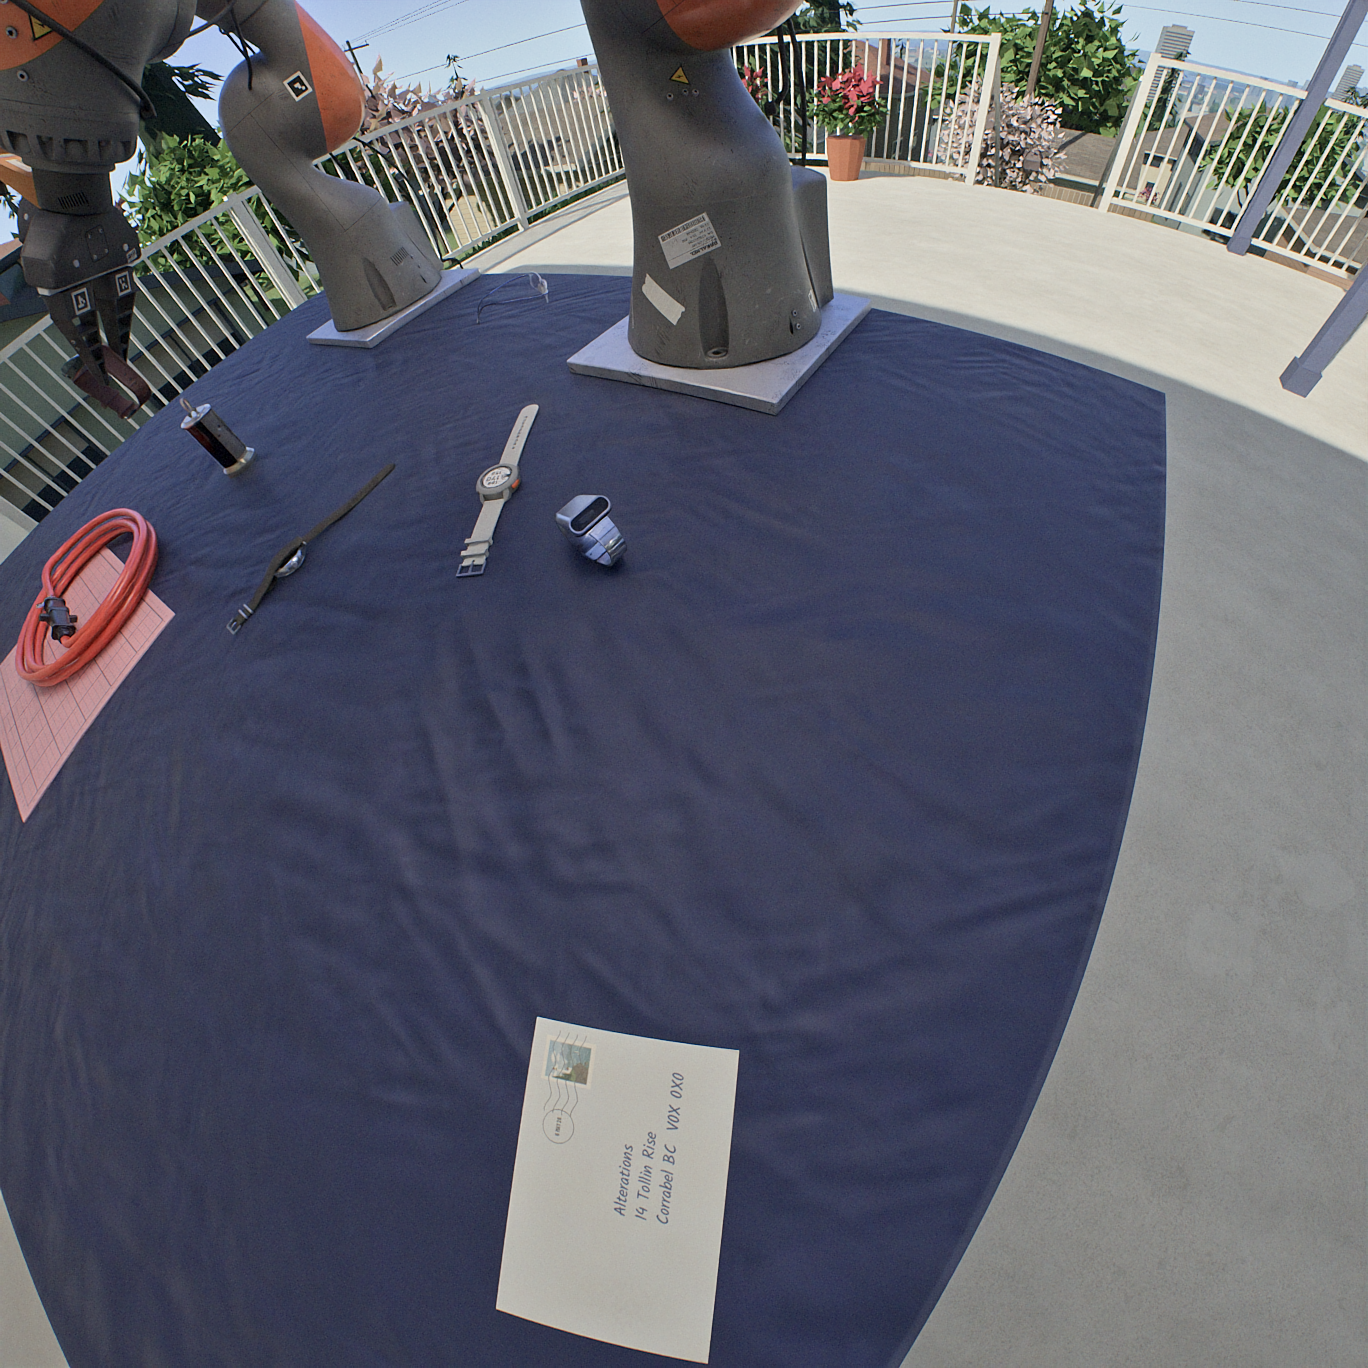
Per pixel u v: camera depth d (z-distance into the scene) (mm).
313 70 449
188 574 500
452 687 361
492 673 363
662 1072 229
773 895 269
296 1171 209
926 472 411
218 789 344
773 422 466
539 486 461
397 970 267
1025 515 377
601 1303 174
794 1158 203
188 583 491
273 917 289
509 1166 211
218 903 297
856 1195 191
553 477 464
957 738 298
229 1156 212
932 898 256
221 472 617
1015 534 368
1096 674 304
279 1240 189
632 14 262
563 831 300
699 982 251
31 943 289
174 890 304
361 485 516
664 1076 228
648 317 486
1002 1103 201
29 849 338
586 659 358
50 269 205
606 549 367
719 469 439
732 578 377
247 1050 245
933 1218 180
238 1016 256
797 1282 173
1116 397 446
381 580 430
